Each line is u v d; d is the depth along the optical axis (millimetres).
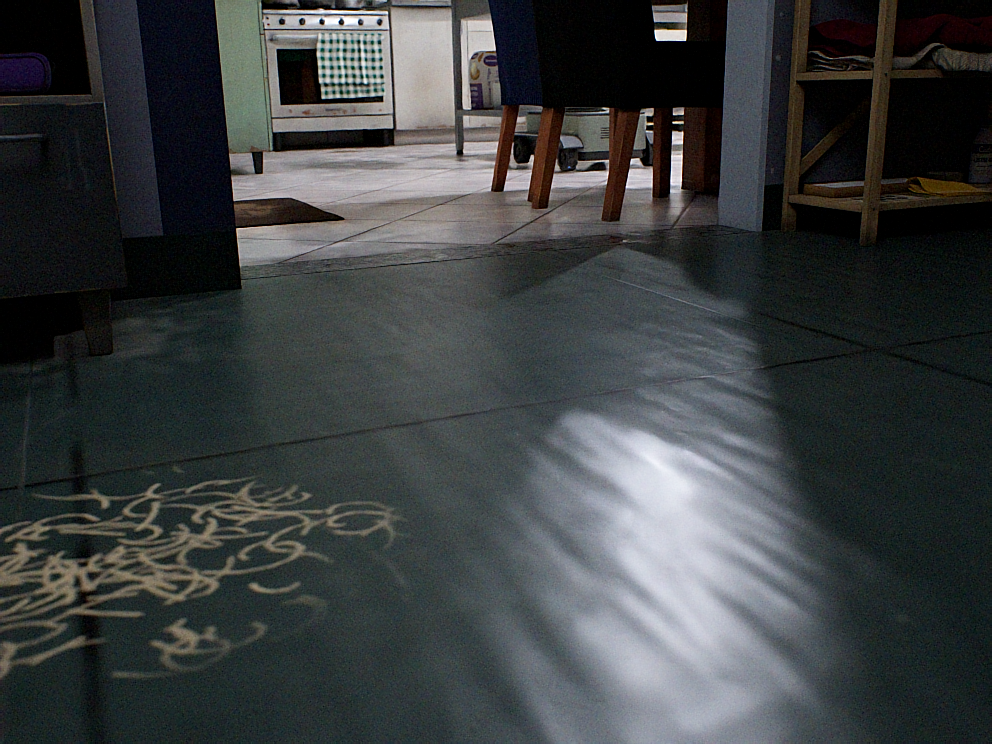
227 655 628
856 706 564
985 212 2618
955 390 1131
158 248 1727
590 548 763
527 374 1229
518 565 739
